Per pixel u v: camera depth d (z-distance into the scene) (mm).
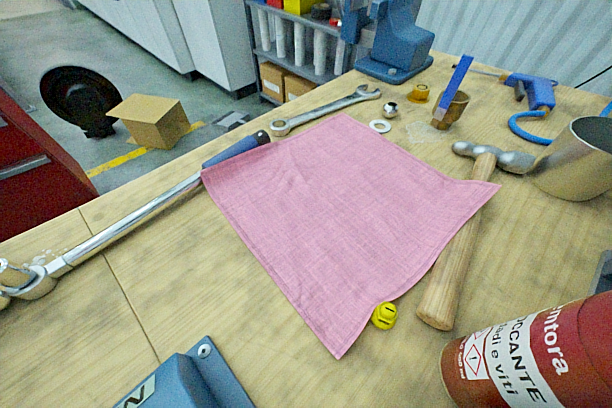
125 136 1867
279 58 1714
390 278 272
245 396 205
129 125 1662
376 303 243
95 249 282
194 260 288
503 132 434
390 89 528
